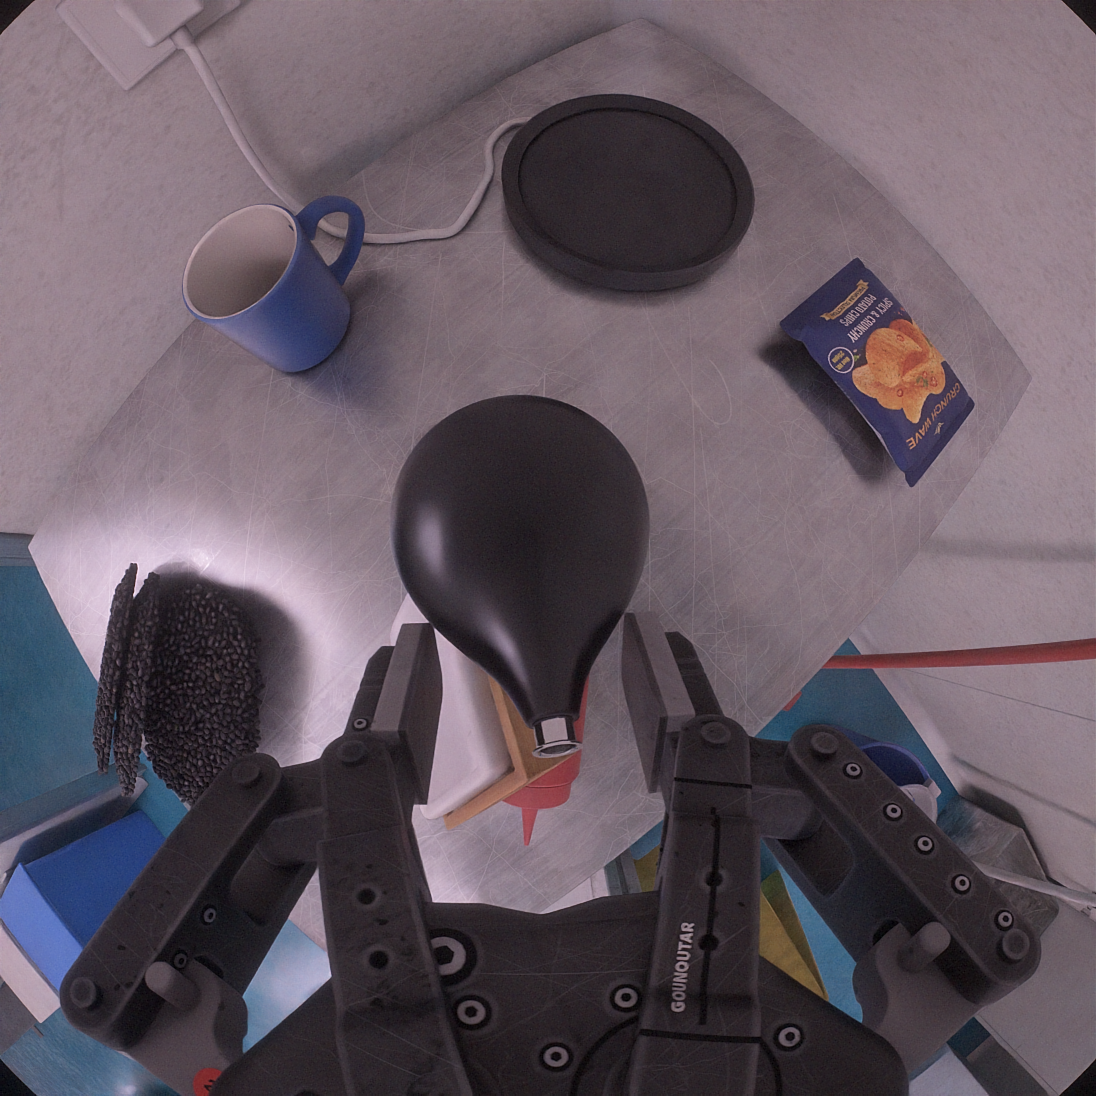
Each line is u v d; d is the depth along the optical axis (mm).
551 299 336
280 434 334
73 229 214
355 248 304
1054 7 94
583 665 111
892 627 1049
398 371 335
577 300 336
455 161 341
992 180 262
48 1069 1119
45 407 296
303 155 322
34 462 320
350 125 327
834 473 331
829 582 329
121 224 244
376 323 336
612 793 324
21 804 738
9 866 729
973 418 332
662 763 96
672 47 347
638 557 120
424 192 340
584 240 321
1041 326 319
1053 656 419
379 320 336
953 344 335
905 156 317
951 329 335
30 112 123
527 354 335
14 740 1213
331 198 256
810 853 80
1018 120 198
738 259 337
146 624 268
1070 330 291
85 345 294
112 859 964
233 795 73
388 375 335
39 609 1230
